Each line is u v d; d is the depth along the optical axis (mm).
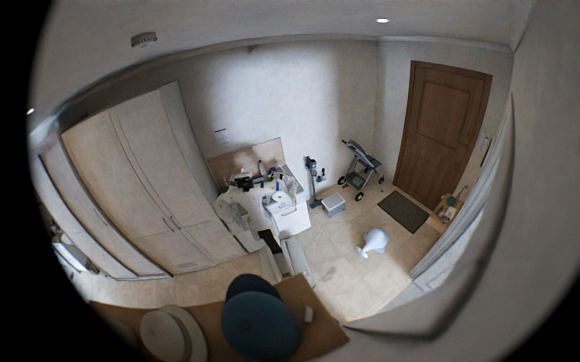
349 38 2095
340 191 2842
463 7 396
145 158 828
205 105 1463
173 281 1028
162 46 643
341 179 2918
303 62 1896
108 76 622
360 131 2822
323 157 2561
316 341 160
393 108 2487
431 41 1646
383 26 1197
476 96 1368
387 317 134
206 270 1369
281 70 1791
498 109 1168
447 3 406
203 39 884
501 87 1091
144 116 771
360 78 2440
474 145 1477
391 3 532
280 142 2065
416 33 1484
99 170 540
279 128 2012
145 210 866
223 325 131
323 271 1569
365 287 1328
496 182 167
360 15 804
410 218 2137
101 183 552
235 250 1559
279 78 1810
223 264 1520
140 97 720
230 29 806
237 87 1594
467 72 1382
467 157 1575
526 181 76
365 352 68
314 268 1609
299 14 727
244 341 108
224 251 1475
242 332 125
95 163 509
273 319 169
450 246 907
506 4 227
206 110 1483
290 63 1818
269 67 1708
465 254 101
